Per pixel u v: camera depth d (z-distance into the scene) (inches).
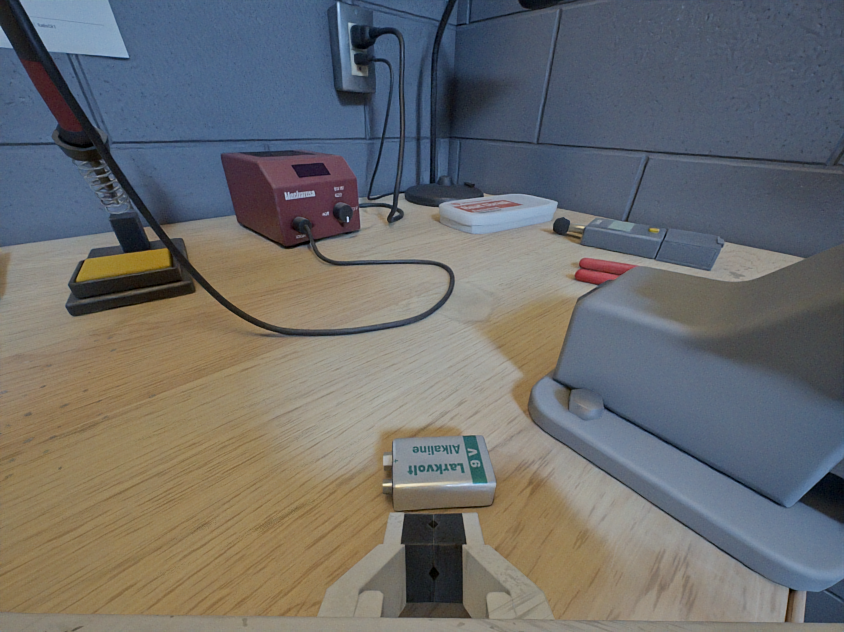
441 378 8.73
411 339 10.23
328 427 7.27
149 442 6.84
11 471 6.22
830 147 15.84
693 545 5.40
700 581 4.97
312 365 9.06
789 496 5.22
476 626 2.43
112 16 15.64
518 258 16.47
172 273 12.01
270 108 21.34
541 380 7.92
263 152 18.47
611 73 21.06
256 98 20.65
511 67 25.45
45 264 14.50
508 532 5.50
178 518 5.57
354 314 11.45
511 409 7.85
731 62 17.23
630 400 6.59
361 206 24.65
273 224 16.43
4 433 6.94
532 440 7.10
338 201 17.66
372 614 2.84
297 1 20.05
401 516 4.25
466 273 14.72
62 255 15.43
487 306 12.16
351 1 21.22
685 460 6.10
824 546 4.90
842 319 4.19
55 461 6.42
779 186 17.44
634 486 6.06
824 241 16.95
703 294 6.61
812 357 4.50
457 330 10.73
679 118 19.42
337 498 5.93
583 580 4.95
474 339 10.31
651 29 19.03
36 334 10.01
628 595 4.81
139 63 16.86
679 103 19.20
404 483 5.45
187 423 7.28
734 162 18.36
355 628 2.42
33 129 15.51
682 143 19.69
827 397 4.52
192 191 20.40
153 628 2.44
